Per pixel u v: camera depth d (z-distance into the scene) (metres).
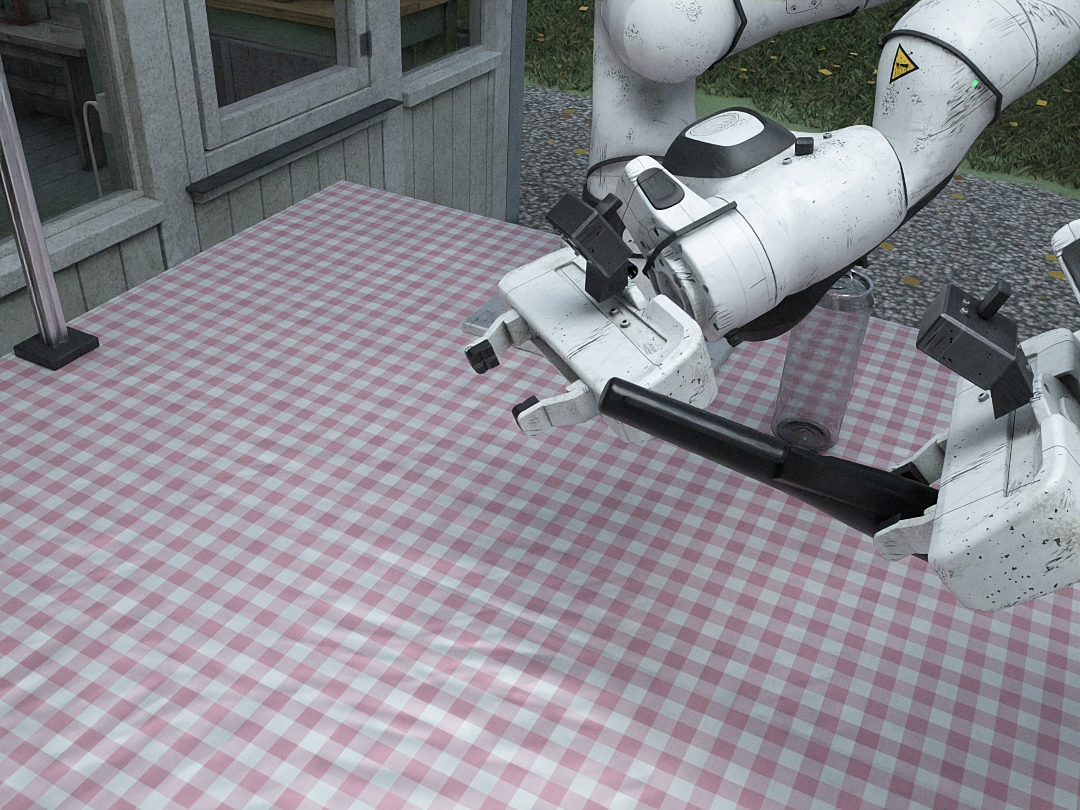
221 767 0.640
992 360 0.479
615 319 0.647
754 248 0.641
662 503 0.884
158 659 0.710
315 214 1.363
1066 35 0.779
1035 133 4.247
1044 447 0.447
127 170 1.861
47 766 0.633
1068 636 0.772
